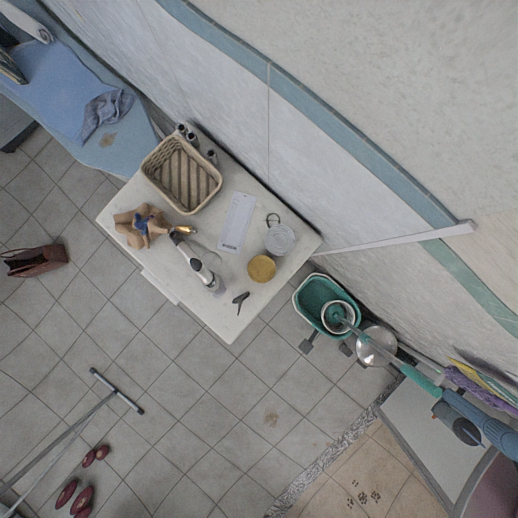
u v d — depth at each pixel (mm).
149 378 1944
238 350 1954
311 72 321
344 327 1791
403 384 1836
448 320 708
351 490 1892
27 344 1957
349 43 242
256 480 1898
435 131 256
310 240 922
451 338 826
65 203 2015
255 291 914
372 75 257
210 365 1949
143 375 1945
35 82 1194
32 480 1910
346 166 435
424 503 1890
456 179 287
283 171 690
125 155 1175
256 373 1945
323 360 1949
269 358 1950
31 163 2034
